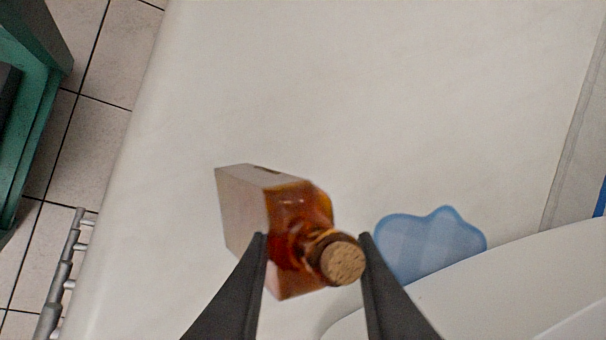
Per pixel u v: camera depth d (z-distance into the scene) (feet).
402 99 0.914
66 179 3.339
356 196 0.893
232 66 0.774
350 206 0.889
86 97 3.344
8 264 3.244
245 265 0.484
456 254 1.006
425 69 0.929
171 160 0.749
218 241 0.793
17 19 1.446
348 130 0.872
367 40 0.871
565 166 1.111
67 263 1.271
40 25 1.718
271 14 0.793
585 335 0.511
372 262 0.486
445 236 0.989
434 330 0.394
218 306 0.424
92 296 0.725
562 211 1.122
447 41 0.944
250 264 0.485
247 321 0.409
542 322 0.659
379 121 0.898
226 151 0.784
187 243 0.772
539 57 1.049
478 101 0.991
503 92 1.016
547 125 1.079
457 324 0.714
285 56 0.810
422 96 0.932
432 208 0.968
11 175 2.780
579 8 1.085
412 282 0.965
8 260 3.242
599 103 1.138
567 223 1.133
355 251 0.459
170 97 0.740
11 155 2.770
